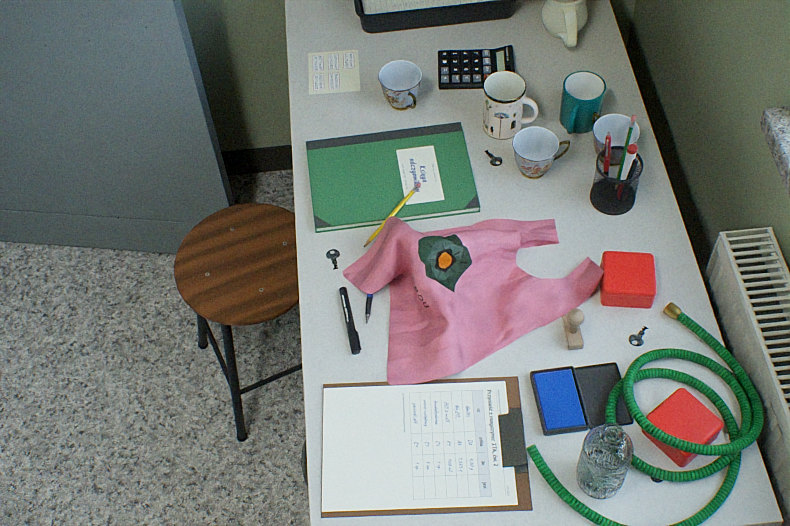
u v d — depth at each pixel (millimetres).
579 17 2047
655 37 2399
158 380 2543
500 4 2093
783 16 1688
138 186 2532
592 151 1911
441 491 1528
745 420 1548
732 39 1921
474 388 1627
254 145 2842
